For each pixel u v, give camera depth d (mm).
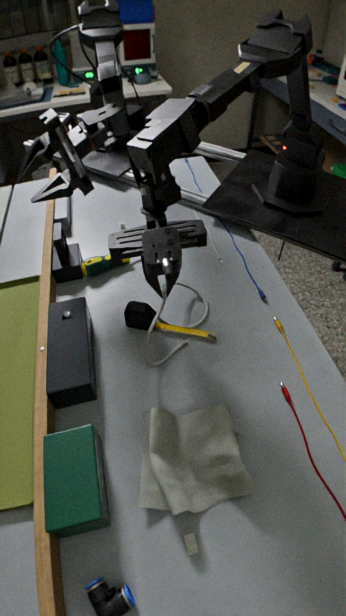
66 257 612
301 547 352
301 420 458
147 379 501
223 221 782
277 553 349
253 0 1883
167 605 316
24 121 2050
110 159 922
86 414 462
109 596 309
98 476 357
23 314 581
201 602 318
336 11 1950
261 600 317
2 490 386
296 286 1740
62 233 624
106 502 373
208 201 773
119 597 302
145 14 1619
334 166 2120
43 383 450
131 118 1037
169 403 475
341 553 344
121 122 531
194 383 497
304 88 547
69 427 449
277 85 1986
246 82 418
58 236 582
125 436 443
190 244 445
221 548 354
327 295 1699
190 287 610
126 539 360
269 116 2532
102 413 464
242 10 1918
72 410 466
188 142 383
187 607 315
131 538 361
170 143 371
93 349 536
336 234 695
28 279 636
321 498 388
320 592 318
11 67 1701
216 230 758
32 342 540
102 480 379
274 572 336
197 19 1902
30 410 461
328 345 1486
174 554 350
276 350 538
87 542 356
